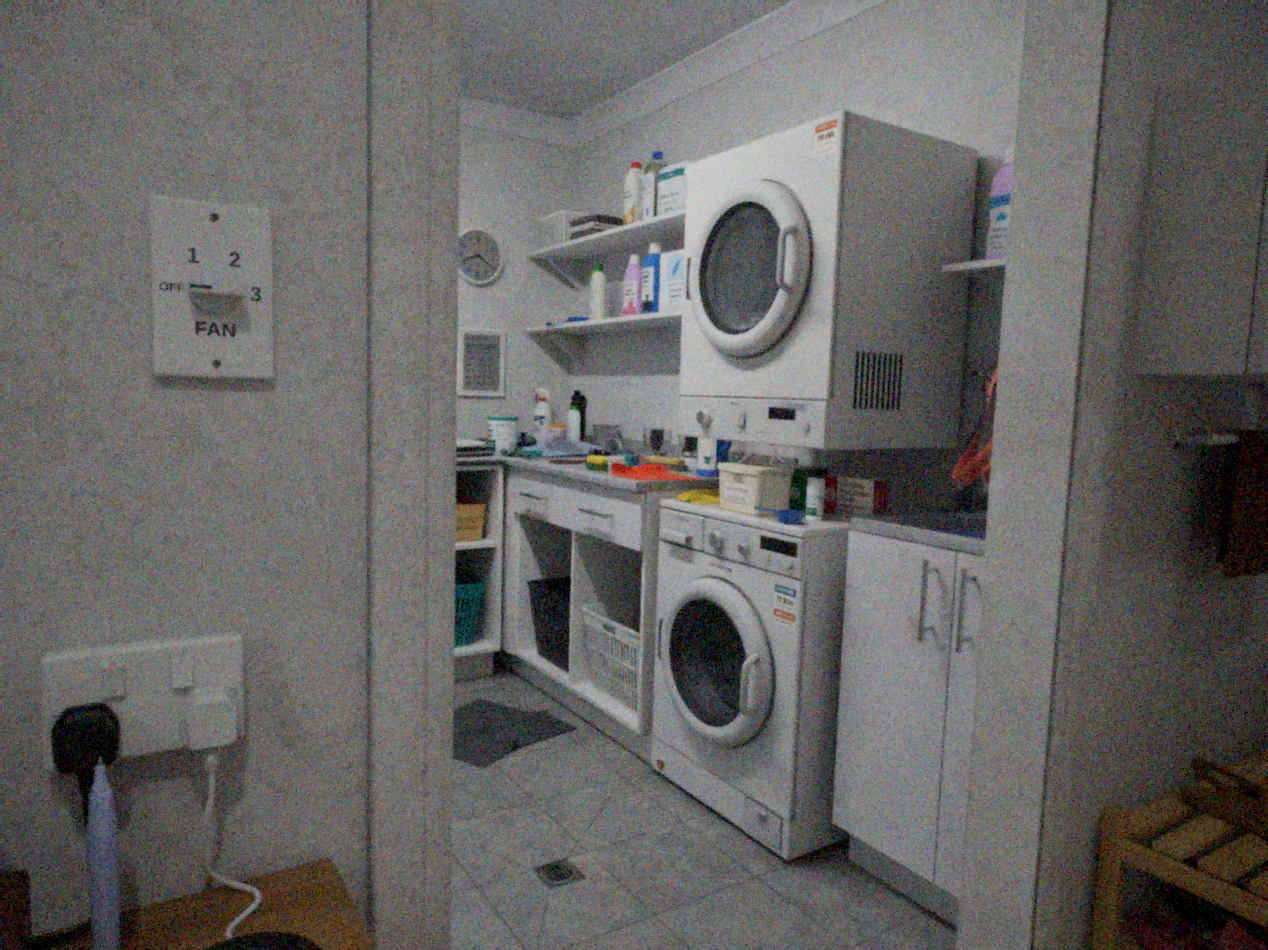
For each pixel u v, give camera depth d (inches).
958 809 69.57
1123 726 51.19
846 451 104.48
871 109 99.91
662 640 95.49
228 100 21.98
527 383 159.33
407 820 25.90
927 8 92.96
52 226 20.23
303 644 24.38
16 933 17.21
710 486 104.07
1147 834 49.61
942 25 91.40
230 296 21.52
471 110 146.81
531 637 132.18
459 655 128.33
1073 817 47.64
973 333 89.08
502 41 120.45
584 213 147.24
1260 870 59.99
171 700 21.83
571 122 154.47
